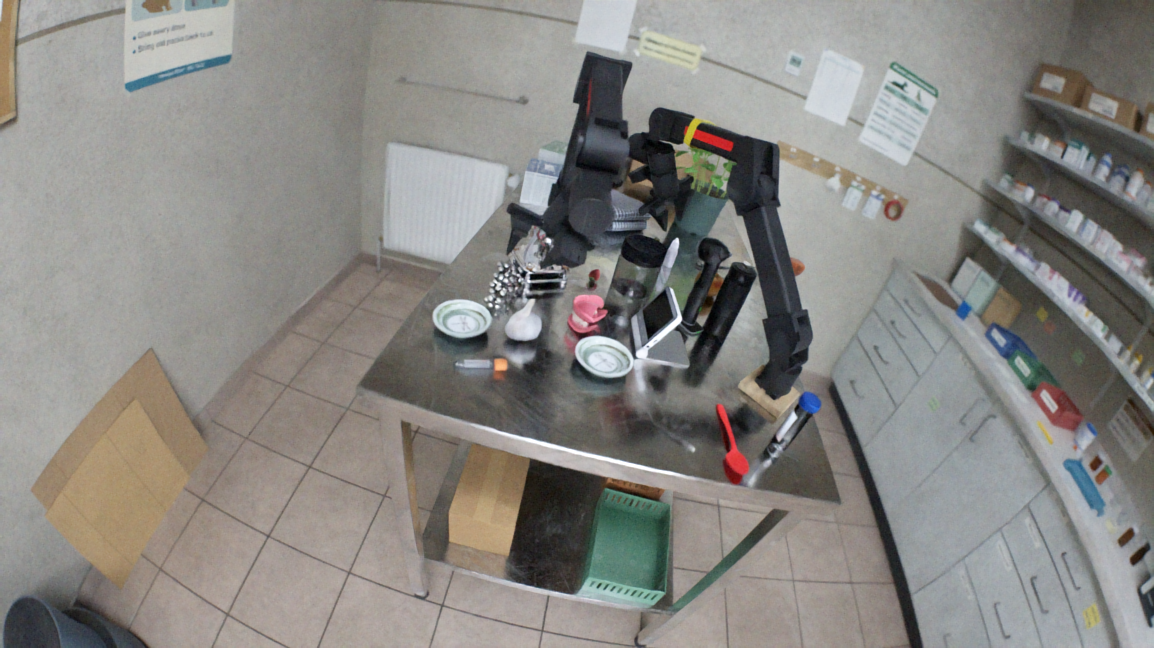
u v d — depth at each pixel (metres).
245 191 1.236
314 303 1.925
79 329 0.633
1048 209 1.230
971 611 0.963
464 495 1.006
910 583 1.307
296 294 1.760
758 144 0.676
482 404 0.603
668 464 0.599
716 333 0.895
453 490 1.175
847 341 2.307
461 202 2.030
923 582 1.243
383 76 1.747
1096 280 1.067
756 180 0.692
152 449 0.920
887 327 1.974
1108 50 0.808
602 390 0.688
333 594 1.012
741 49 1.566
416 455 1.493
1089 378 1.052
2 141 0.255
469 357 0.671
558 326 0.791
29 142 0.339
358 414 1.553
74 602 0.495
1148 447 0.682
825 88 1.597
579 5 1.534
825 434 2.143
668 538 1.121
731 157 0.729
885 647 1.194
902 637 1.229
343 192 1.924
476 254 0.921
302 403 1.503
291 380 1.570
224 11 0.793
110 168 0.630
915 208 1.822
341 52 1.474
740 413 0.722
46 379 0.520
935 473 1.402
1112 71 0.823
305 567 1.041
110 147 0.607
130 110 0.629
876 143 1.688
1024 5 1.084
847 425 2.192
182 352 1.090
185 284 1.051
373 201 2.125
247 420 1.352
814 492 0.612
